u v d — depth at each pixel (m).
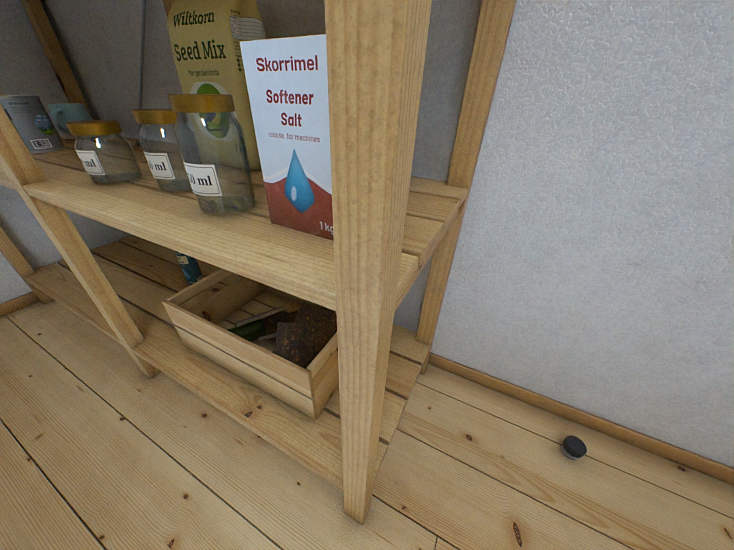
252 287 0.823
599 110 0.392
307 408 0.522
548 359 0.627
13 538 0.475
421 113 0.500
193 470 0.569
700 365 0.491
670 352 0.503
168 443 0.612
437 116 0.491
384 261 0.178
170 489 0.541
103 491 0.535
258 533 0.490
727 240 0.396
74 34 0.827
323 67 0.214
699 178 0.379
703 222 0.399
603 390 0.602
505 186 0.496
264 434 0.516
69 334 0.875
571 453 0.586
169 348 0.683
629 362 0.547
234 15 0.423
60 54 0.857
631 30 0.344
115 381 0.738
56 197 0.405
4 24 0.783
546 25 0.375
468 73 0.399
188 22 0.452
